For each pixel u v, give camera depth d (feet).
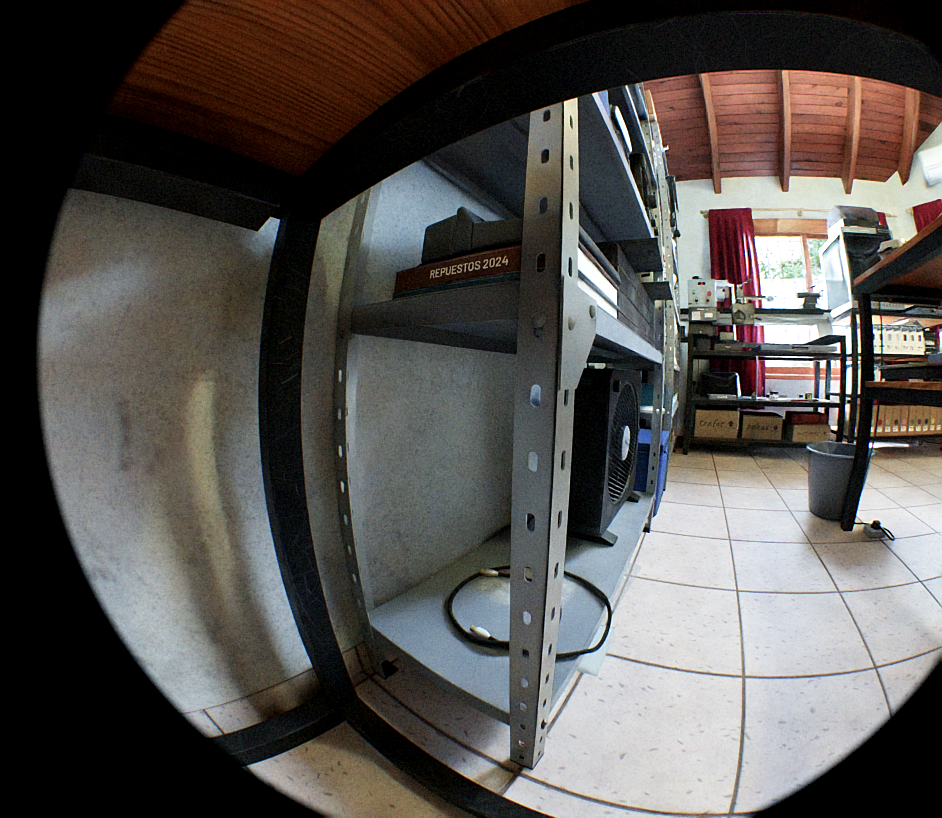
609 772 0.623
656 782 0.517
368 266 1.392
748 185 8.135
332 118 0.597
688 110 7.172
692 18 0.264
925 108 2.776
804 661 0.976
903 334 4.280
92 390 0.338
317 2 0.256
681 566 2.433
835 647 0.956
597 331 1.049
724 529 3.047
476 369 2.192
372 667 1.156
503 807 0.401
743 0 0.215
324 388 1.209
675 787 0.461
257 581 0.802
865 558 1.724
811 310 5.923
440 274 1.277
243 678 0.549
